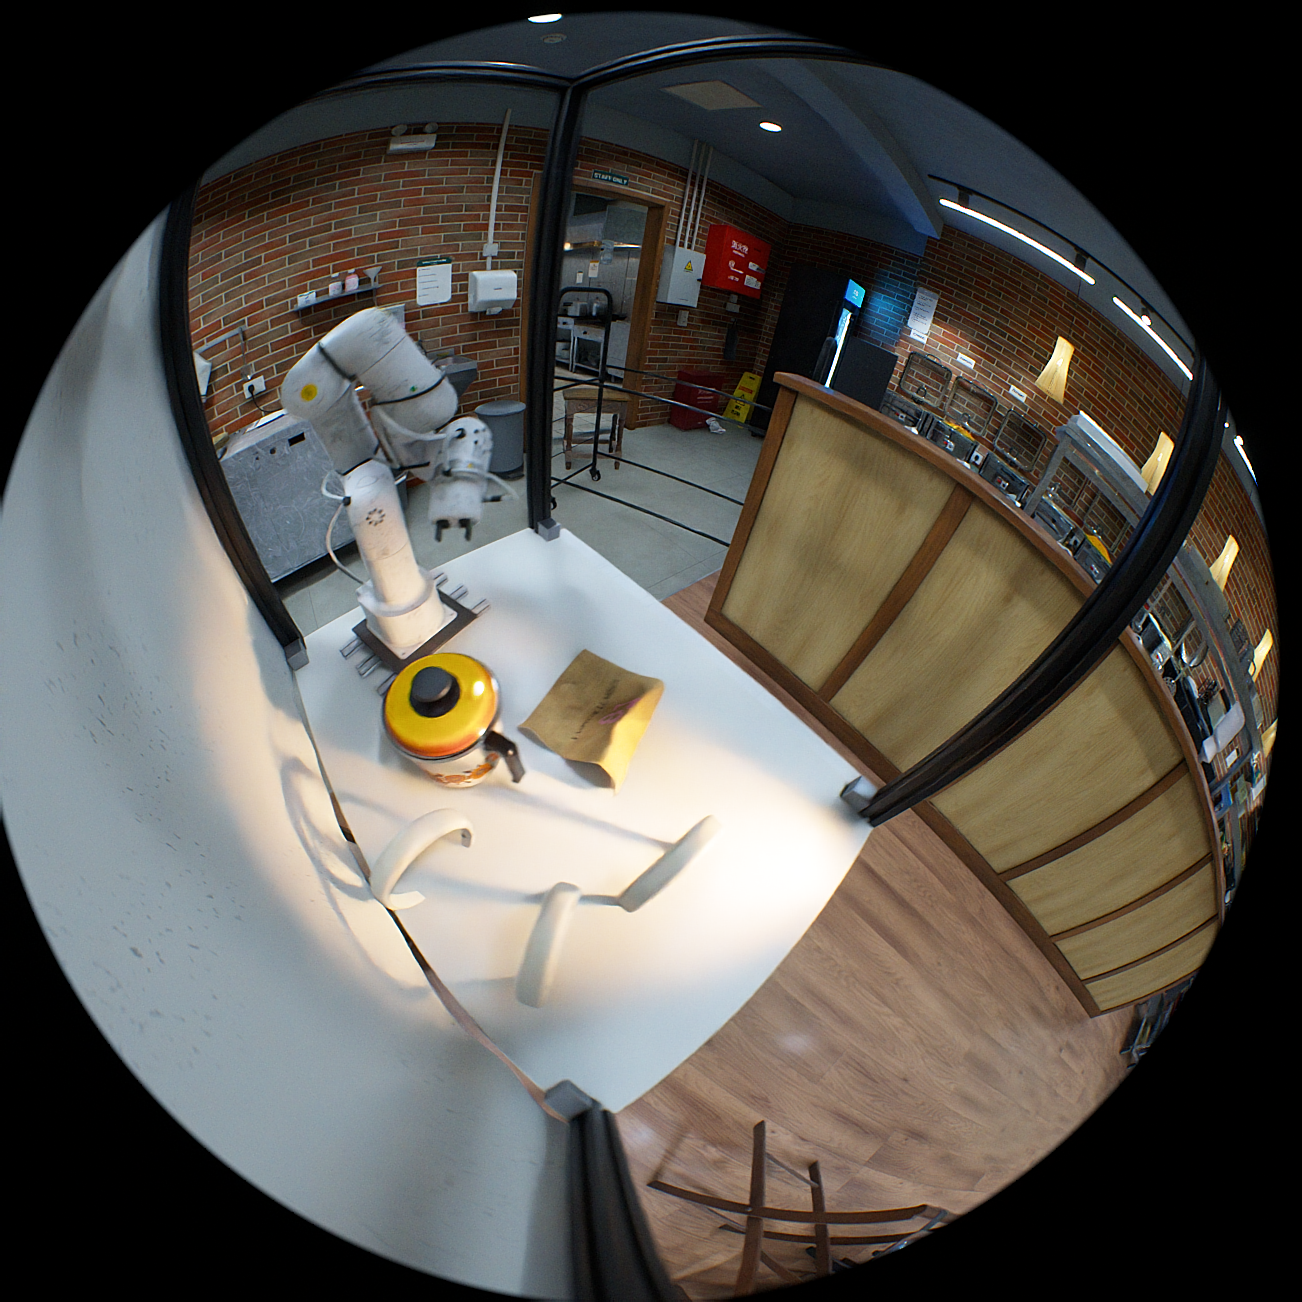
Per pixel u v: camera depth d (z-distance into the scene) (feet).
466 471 1.484
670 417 11.163
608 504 7.671
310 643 2.045
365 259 3.301
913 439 2.489
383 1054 0.514
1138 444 2.624
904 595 3.350
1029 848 2.850
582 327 13.345
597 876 1.534
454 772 1.479
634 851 1.622
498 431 7.061
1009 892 3.143
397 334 0.994
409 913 1.291
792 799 1.848
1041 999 2.038
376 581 1.738
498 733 1.482
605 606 2.524
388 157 1.649
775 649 5.118
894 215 4.420
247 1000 0.278
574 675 2.138
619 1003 1.195
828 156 2.768
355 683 1.933
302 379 0.858
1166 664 1.558
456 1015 2.439
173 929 0.216
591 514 7.364
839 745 4.799
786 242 7.655
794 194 5.812
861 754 4.638
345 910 0.930
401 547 1.687
